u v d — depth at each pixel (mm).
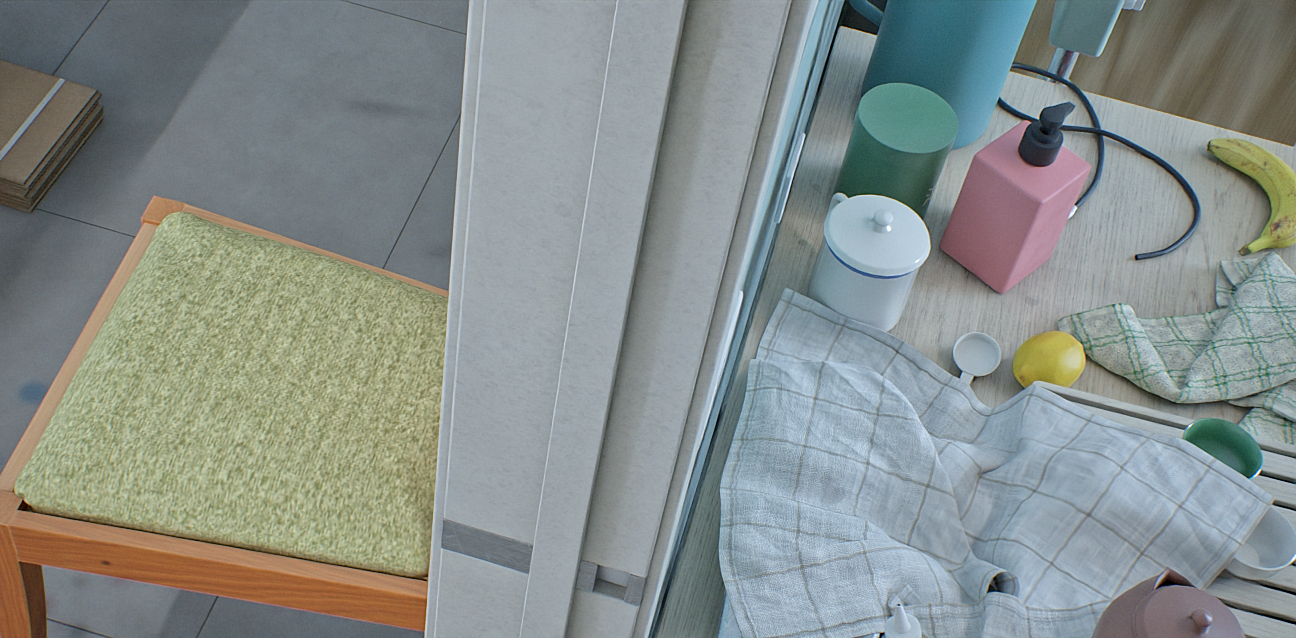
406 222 2590
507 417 972
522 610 1120
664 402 927
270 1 2863
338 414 1730
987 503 1439
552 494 998
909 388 1538
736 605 1304
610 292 858
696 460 1703
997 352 1557
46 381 2326
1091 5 1906
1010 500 1427
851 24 3013
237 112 2691
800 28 729
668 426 941
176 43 2771
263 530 1682
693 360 896
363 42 2828
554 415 943
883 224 1504
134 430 1702
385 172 2649
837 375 1471
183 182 2584
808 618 1305
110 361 1753
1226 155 1767
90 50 2737
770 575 1320
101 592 2137
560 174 822
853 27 3008
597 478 993
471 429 989
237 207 2566
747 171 791
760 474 1413
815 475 1407
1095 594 1367
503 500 1034
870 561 1337
